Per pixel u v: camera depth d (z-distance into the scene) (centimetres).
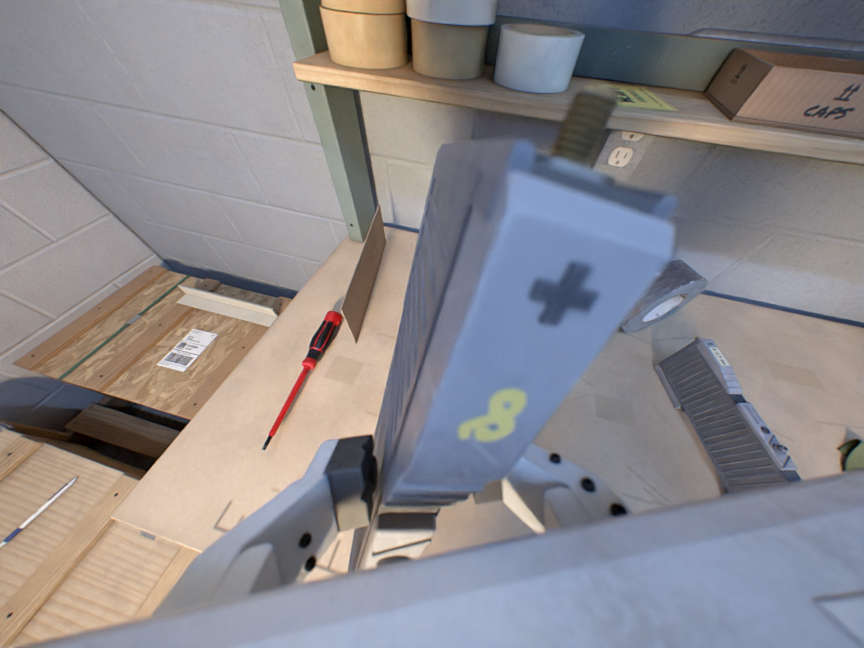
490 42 38.0
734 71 31.2
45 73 65.9
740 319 57.2
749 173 45.3
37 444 72.5
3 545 61.6
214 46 51.6
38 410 99.9
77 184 95.7
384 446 9.0
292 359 45.8
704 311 58.0
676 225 54.6
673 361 44.6
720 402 37.3
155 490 34.0
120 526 64.4
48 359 87.8
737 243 54.2
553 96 31.8
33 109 75.7
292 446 37.7
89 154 83.8
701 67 34.8
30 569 59.5
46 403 101.3
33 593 56.2
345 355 46.8
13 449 71.1
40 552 61.2
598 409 43.5
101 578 59.2
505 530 33.4
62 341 90.2
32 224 88.9
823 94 26.4
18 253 87.6
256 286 122.0
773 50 32.5
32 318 93.4
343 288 56.2
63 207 94.0
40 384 98.8
